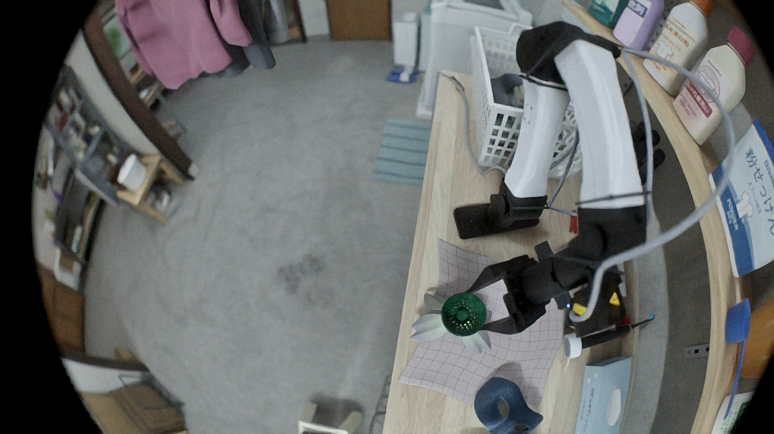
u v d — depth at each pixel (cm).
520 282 31.7
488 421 31.5
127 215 131.7
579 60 18.4
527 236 52.8
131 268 110.9
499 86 61.7
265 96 194.9
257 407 90.2
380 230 142.4
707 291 20.0
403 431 34.3
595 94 18.3
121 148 107.7
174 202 142.3
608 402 29.9
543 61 23.2
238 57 47.3
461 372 40.1
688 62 15.7
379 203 149.7
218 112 188.1
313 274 129.2
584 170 22.2
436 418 35.8
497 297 46.7
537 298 29.9
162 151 111.7
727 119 5.8
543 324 44.1
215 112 188.5
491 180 58.6
